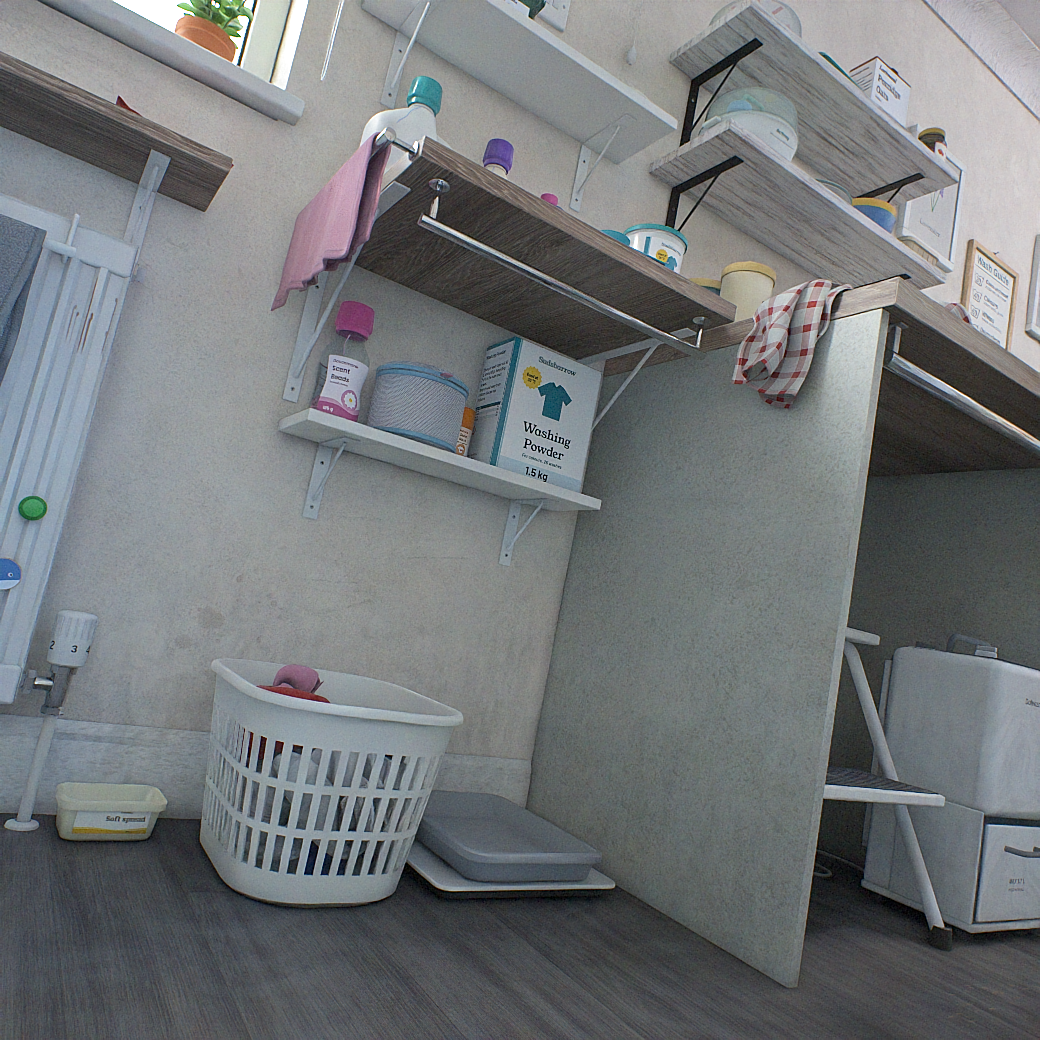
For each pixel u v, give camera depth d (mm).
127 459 1109
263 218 1214
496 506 1433
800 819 985
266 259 1216
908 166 1847
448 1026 708
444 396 1206
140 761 1101
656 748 1214
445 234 990
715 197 1676
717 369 1300
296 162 1242
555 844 1211
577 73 1354
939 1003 993
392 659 1321
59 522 984
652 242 1284
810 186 1576
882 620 1792
